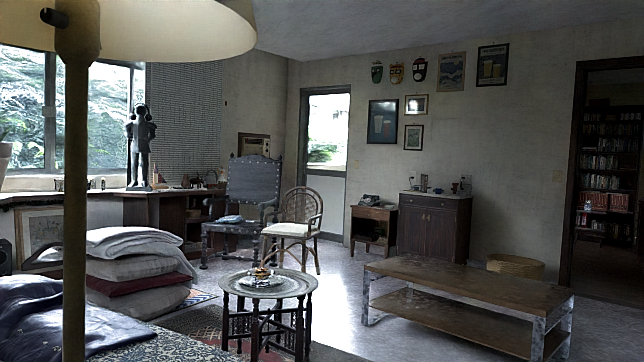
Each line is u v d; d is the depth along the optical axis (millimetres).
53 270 3820
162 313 3114
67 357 470
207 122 5167
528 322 2885
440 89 4842
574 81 4017
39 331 1572
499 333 2680
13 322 1650
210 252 4901
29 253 3826
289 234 3969
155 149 4683
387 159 5304
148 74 4597
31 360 1483
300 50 5466
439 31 4382
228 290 2233
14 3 561
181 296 3279
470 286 2682
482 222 4586
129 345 1509
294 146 6287
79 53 448
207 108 5153
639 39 3702
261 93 5978
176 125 4854
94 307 1791
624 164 6847
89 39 451
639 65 3753
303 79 6147
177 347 1506
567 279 4108
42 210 3942
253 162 4681
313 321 3158
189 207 5176
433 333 3038
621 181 6877
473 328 2741
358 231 5286
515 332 2706
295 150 6276
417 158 5048
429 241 4539
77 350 473
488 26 4147
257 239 4186
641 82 6707
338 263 4859
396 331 3044
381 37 4699
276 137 6262
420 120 5013
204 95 5106
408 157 5122
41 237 3913
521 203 4335
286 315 3251
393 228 4926
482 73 4543
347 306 3500
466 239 4574
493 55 4468
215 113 5246
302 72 6156
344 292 3851
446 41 4745
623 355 2819
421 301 3211
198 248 4860
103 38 629
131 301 2918
